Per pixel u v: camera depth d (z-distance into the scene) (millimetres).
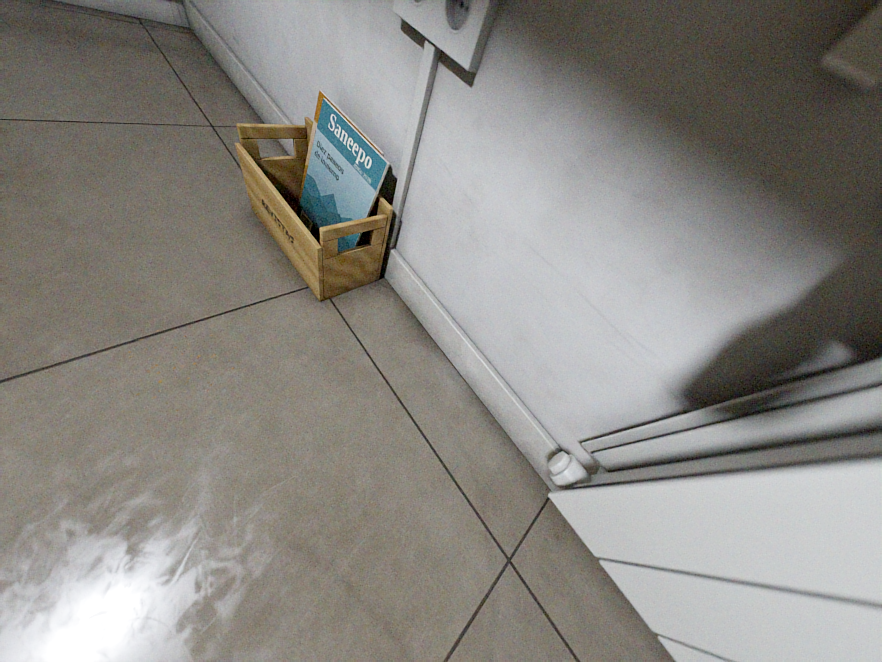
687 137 219
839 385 188
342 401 463
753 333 235
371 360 523
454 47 310
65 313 399
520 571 416
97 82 679
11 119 543
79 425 341
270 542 342
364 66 448
